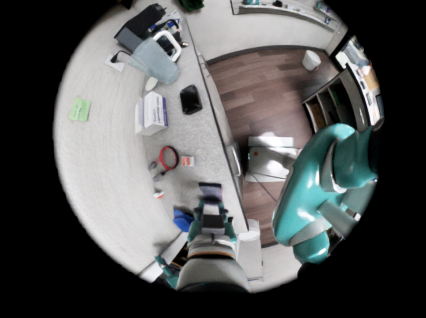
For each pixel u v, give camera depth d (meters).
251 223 0.849
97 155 0.114
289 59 1.015
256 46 1.052
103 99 0.153
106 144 0.158
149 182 0.288
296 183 0.161
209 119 0.266
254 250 0.526
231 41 0.934
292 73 1.001
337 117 0.515
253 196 1.000
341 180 0.062
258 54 1.150
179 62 0.326
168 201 0.278
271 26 0.626
